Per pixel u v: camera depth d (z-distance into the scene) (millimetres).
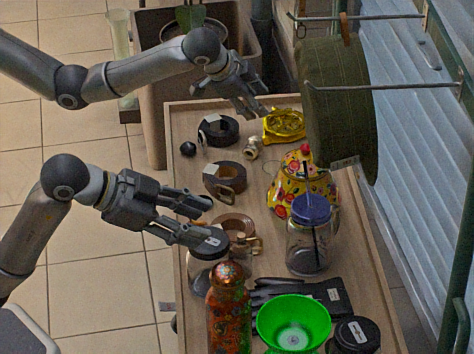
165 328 2658
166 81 2977
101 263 2866
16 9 4097
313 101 1314
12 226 1470
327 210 1654
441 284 2484
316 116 1316
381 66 2756
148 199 1431
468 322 1270
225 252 1636
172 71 1813
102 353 2592
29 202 1423
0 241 1503
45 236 1459
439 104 2330
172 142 2054
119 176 1435
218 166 1933
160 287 2782
